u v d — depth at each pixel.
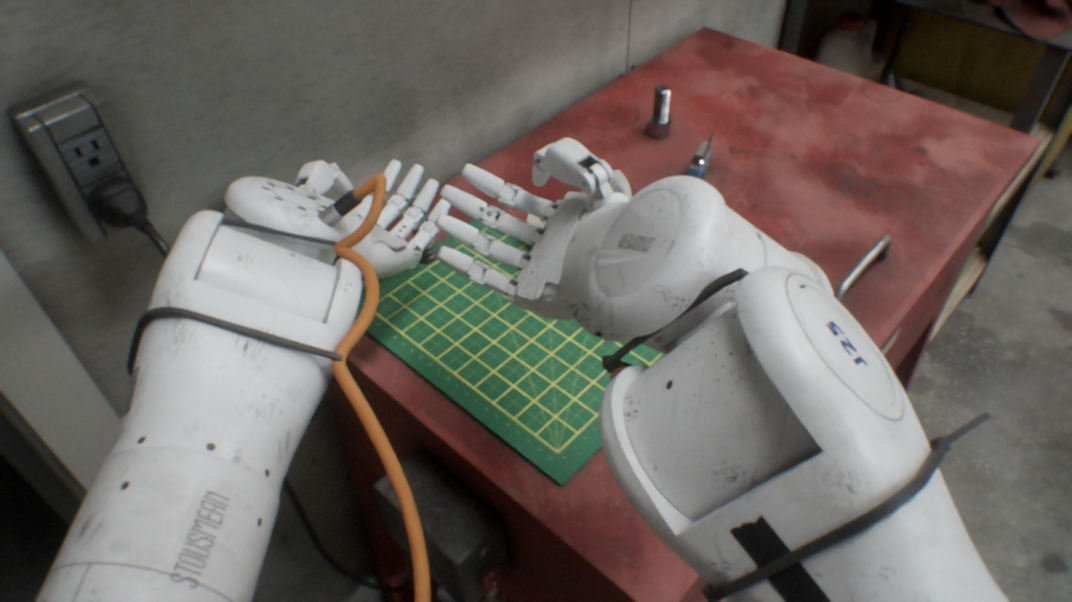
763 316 0.257
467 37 0.834
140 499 0.297
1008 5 1.182
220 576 0.296
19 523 1.569
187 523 0.296
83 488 0.733
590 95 1.037
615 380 0.316
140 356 0.349
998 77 1.682
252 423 0.339
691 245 0.300
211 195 0.688
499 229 0.527
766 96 1.021
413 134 0.842
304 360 0.368
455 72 0.846
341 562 1.155
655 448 0.286
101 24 0.552
